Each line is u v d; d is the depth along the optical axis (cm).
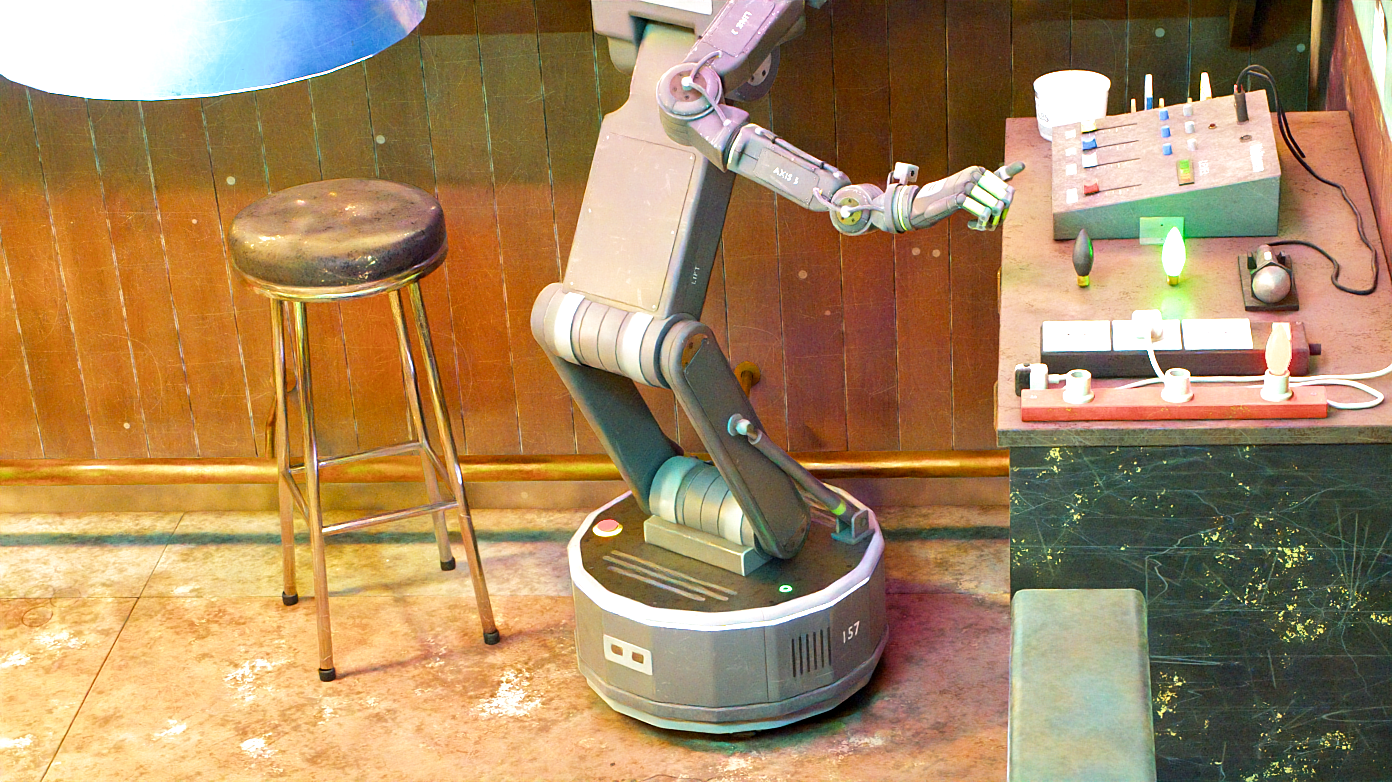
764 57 407.1
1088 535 361.8
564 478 515.4
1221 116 418.9
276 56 185.3
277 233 460.8
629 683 464.6
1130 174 407.5
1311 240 399.1
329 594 517.2
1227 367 363.0
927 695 477.6
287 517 504.6
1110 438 354.1
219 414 535.1
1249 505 357.9
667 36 425.9
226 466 520.1
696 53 402.5
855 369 520.0
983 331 514.2
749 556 461.7
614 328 430.4
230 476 520.3
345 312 522.1
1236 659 369.5
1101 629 180.1
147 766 471.3
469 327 521.8
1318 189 414.5
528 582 517.2
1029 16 483.5
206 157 508.5
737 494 449.6
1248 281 386.4
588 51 492.8
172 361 530.1
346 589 518.4
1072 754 168.2
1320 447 353.0
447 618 507.7
